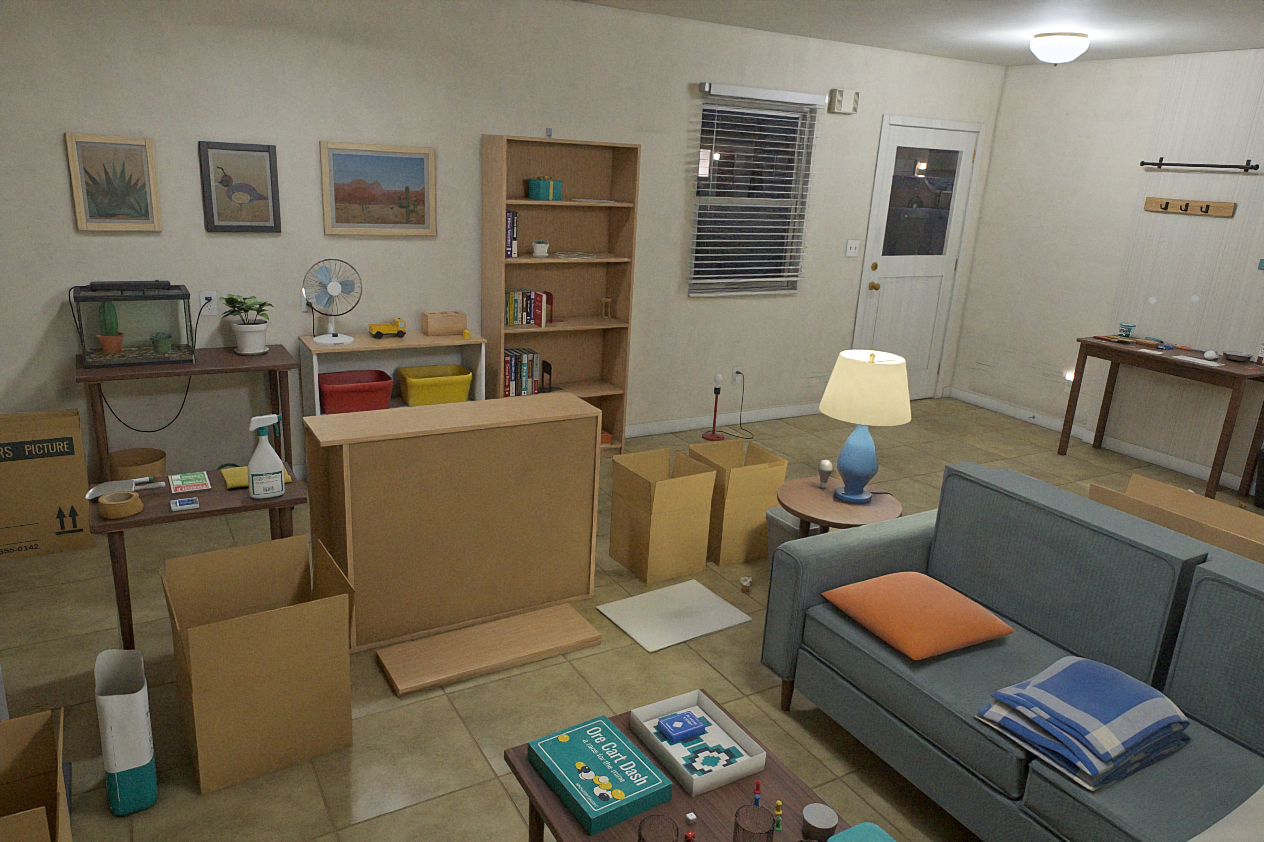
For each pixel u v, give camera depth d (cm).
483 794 249.0
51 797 205.8
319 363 450.4
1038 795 207.5
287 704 250.1
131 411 416.8
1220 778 206.8
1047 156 624.8
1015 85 640.8
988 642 259.1
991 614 258.8
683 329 565.2
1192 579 233.0
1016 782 213.4
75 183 379.0
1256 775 208.7
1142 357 532.8
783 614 278.7
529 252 491.8
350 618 255.1
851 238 616.7
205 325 422.4
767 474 391.8
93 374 367.7
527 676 305.1
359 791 247.5
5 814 201.8
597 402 542.5
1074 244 614.1
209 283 418.2
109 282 384.0
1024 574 264.5
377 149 436.8
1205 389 547.0
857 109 580.8
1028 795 210.0
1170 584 228.8
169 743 262.7
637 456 394.0
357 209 440.5
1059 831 203.7
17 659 299.3
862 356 329.3
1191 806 196.9
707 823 180.8
